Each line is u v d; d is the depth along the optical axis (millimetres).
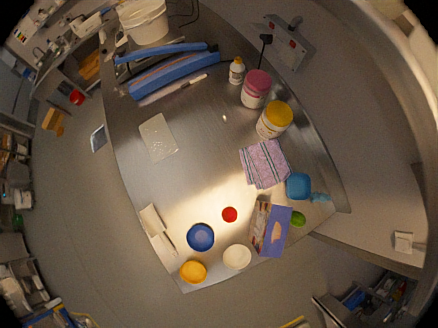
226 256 561
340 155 467
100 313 1260
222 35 699
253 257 572
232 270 566
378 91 212
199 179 608
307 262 1380
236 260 565
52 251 1362
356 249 496
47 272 1293
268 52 530
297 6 249
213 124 633
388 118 218
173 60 595
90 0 575
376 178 327
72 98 1508
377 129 269
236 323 1293
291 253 1398
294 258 1390
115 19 813
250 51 607
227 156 617
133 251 1407
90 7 678
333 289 1314
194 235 579
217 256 574
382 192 312
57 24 505
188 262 557
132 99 653
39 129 1611
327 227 735
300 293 1331
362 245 456
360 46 184
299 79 475
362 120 310
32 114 1485
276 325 1273
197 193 602
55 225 1419
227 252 565
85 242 1405
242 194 601
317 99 450
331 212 587
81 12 650
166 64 593
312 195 581
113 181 1492
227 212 547
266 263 1391
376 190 338
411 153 175
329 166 530
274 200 597
